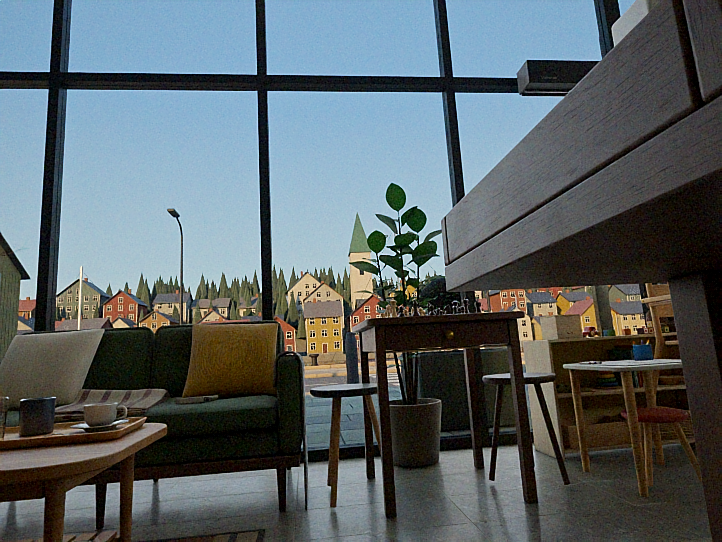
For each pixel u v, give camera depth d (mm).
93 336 2303
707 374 674
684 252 509
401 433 2387
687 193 292
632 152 323
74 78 2856
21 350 2225
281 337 2509
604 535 1428
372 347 1941
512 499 1801
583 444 2127
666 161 293
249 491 2112
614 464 2206
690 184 277
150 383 2351
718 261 592
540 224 452
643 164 313
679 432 1894
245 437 1810
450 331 1795
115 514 1899
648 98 307
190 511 1881
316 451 2636
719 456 659
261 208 2845
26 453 1003
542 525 1532
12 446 1064
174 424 1759
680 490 1792
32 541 1242
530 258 491
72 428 1316
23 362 2166
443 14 3225
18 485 917
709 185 278
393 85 3105
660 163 298
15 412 2004
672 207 322
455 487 1994
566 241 415
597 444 2366
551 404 2399
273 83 3002
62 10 2923
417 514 1699
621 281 751
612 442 2376
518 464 2306
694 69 273
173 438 1832
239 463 1784
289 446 1806
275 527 1653
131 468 1289
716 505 667
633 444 1784
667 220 359
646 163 310
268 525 1676
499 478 2088
